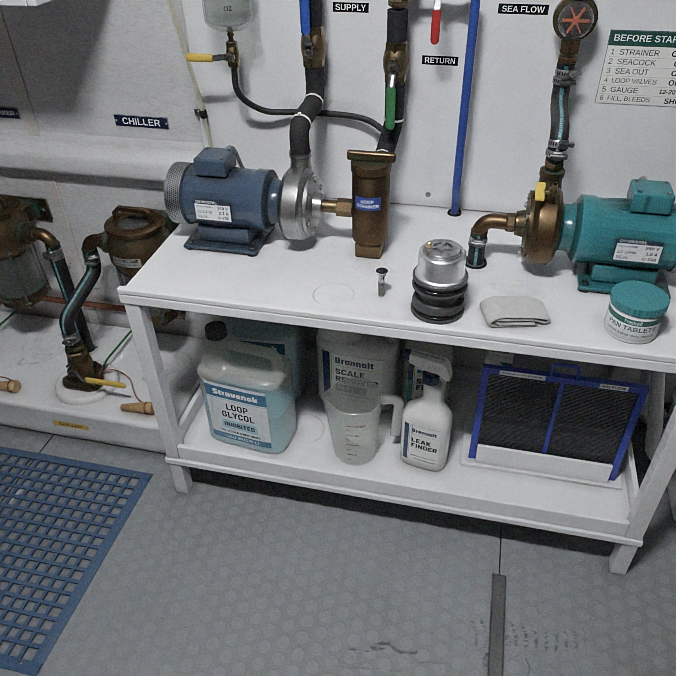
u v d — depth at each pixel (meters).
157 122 1.411
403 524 1.408
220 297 1.125
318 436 1.456
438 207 1.374
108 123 1.443
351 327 1.063
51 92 1.428
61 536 1.402
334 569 1.326
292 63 1.253
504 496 1.316
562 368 1.572
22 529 1.413
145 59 1.331
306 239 1.278
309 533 1.395
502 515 1.279
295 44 1.229
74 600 1.279
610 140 1.205
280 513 1.438
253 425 1.368
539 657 1.178
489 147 1.265
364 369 1.428
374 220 1.155
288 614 1.252
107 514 1.438
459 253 0.999
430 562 1.334
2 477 1.528
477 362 1.621
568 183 1.273
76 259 1.714
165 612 1.261
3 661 1.187
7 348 1.761
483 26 1.136
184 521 1.426
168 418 1.331
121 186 1.540
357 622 1.237
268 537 1.389
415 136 1.286
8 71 1.418
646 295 0.988
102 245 1.475
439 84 1.214
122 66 1.352
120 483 1.506
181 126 1.406
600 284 1.113
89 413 1.558
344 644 1.204
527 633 1.213
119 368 1.685
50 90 1.425
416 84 1.223
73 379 1.617
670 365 0.967
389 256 1.221
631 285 1.010
